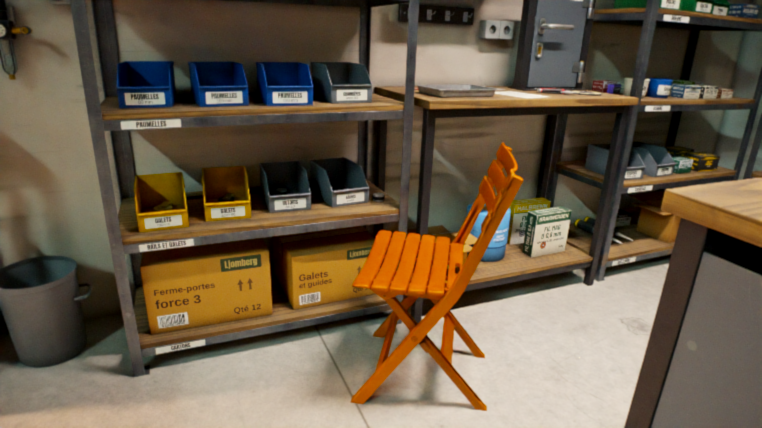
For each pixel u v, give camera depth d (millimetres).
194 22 1726
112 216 1417
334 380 1635
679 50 2684
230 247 1716
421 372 1688
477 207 1650
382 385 1618
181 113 1401
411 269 1515
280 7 1820
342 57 1974
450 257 1604
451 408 1524
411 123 1692
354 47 1979
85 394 1522
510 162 1428
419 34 2067
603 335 1930
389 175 2240
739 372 585
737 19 2154
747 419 580
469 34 2157
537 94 1968
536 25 2052
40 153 1675
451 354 1580
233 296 1705
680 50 2687
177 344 1634
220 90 1493
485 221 1256
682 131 2916
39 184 1705
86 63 1264
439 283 1406
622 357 1794
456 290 1344
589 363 1757
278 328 1766
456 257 1602
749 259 715
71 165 1725
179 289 1624
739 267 573
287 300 1889
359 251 1859
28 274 1712
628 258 2409
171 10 1685
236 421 1443
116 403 1492
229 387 1583
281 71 1739
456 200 2433
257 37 1825
